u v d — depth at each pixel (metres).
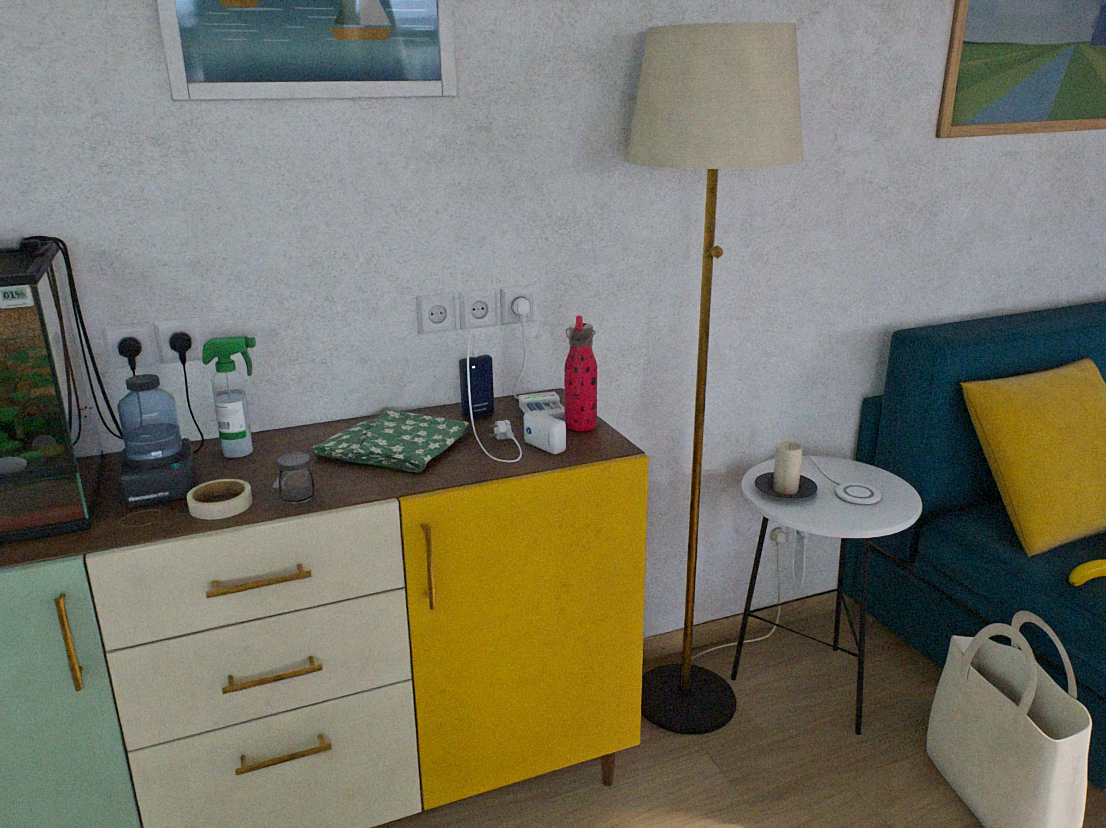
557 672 1.689
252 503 1.443
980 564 2.007
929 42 2.037
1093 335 2.207
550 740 1.738
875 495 1.982
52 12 1.406
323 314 1.718
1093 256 2.466
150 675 1.382
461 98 1.683
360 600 1.478
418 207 1.719
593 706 1.751
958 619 2.089
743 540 2.323
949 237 2.250
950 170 2.181
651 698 2.154
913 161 2.130
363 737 1.569
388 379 1.810
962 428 2.141
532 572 1.591
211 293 1.628
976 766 1.802
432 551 1.499
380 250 1.719
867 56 1.988
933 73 2.069
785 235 2.061
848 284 2.178
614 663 1.736
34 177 1.468
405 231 1.725
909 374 2.123
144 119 1.499
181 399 1.670
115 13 1.437
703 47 1.533
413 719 1.598
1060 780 1.638
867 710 2.135
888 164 2.105
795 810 1.849
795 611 2.471
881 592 2.327
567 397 1.699
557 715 1.724
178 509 1.427
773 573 2.404
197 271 1.607
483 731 1.667
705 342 1.844
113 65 1.458
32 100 1.433
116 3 1.433
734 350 2.114
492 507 1.516
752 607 2.416
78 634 1.319
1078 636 1.796
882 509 1.938
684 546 2.254
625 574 1.674
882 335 2.273
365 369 1.785
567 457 1.602
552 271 1.869
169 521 1.388
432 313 1.799
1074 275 2.463
